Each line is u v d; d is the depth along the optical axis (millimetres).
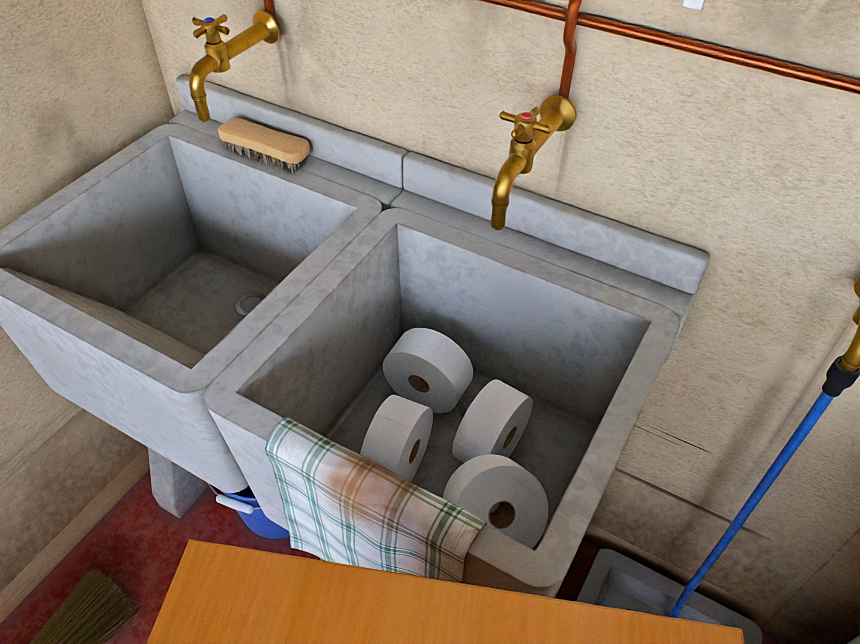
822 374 1081
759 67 825
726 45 847
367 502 846
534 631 461
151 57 1393
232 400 943
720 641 457
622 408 935
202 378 968
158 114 1463
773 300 1041
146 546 1751
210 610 469
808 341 1056
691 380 1229
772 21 805
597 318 1091
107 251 1336
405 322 1342
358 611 469
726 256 1034
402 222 1192
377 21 1082
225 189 1379
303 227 1326
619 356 1116
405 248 1218
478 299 1202
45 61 1205
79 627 1594
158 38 1368
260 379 993
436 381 1184
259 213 1370
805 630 1534
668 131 955
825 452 1178
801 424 990
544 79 1000
